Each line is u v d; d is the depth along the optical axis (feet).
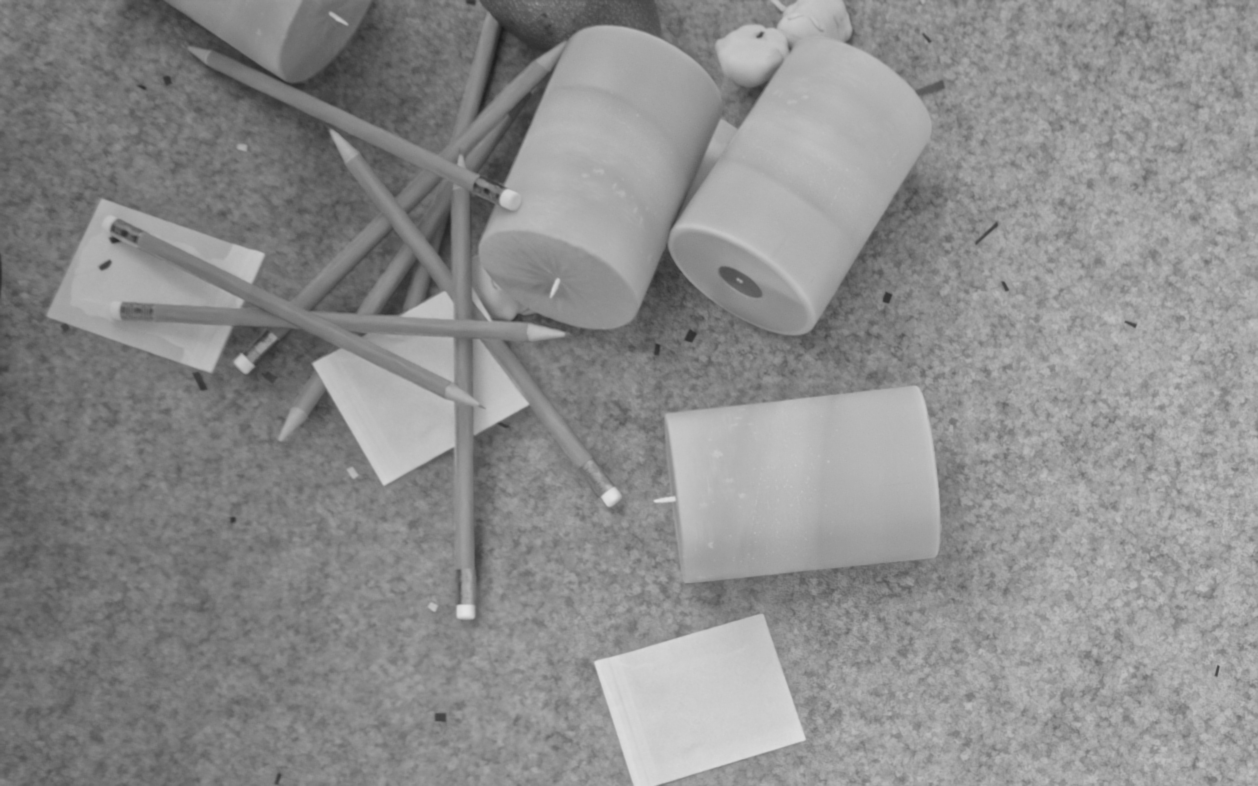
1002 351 4.120
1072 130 4.228
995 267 4.154
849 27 4.211
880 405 3.854
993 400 4.098
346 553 3.924
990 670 3.988
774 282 3.925
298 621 3.891
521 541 3.958
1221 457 4.116
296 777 3.833
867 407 3.850
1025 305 4.144
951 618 4.002
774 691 3.939
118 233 3.980
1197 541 4.076
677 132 3.936
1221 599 4.057
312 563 3.915
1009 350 4.122
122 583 3.876
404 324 3.913
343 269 3.972
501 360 3.961
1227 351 4.162
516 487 3.978
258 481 3.937
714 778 3.900
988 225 4.171
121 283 3.987
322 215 4.053
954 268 4.146
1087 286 4.163
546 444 4.001
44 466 3.907
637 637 3.941
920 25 4.246
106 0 4.103
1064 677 3.998
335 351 3.941
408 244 3.961
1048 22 4.272
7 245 3.986
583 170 3.855
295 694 3.863
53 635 3.846
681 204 3.980
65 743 3.808
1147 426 4.115
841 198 3.941
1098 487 4.081
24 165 4.021
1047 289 4.155
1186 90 4.269
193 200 4.036
